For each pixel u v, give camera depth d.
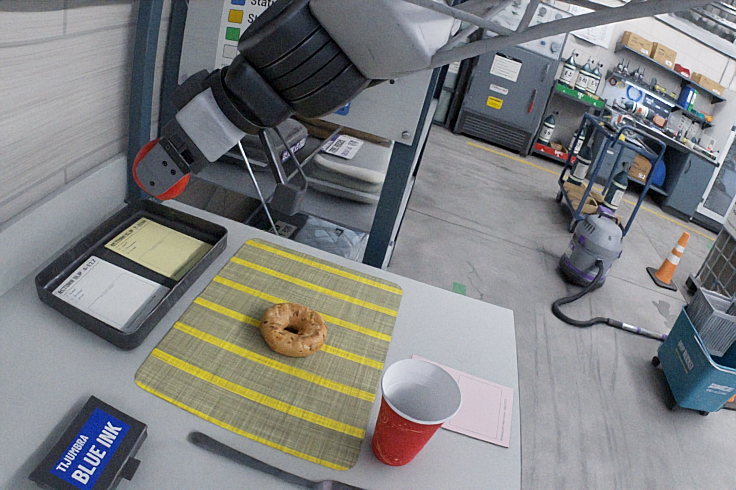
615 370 2.042
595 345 2.199
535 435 1.596
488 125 4.888
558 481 1.402
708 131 4.754
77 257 0.560
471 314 0.703
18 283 0.484
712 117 4.687
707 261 2.979
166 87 0.751
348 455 0.436
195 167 0.367
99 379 0.419
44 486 0.282
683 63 4.543
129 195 0.732
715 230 4.856
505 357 0.630
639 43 4.384
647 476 1.442
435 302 0.709
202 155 0.361
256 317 0.582
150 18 0.572
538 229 3.312
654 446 1.597
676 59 4.549
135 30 0.614
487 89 4.660
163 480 0.347
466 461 0.459
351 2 0.260
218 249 0.658
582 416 1.724
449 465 0.450
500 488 0.431
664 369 1.978
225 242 0.678
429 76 0.651
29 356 0.401
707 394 1.673
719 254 2.737
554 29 0.230
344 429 0.465
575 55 4.913
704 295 1.838
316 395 0.497
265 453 0.413
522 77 4.513
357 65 0.328
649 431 1.680
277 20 0.296
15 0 0.372
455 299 0.728
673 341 1.971
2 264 0.447
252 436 0.426
